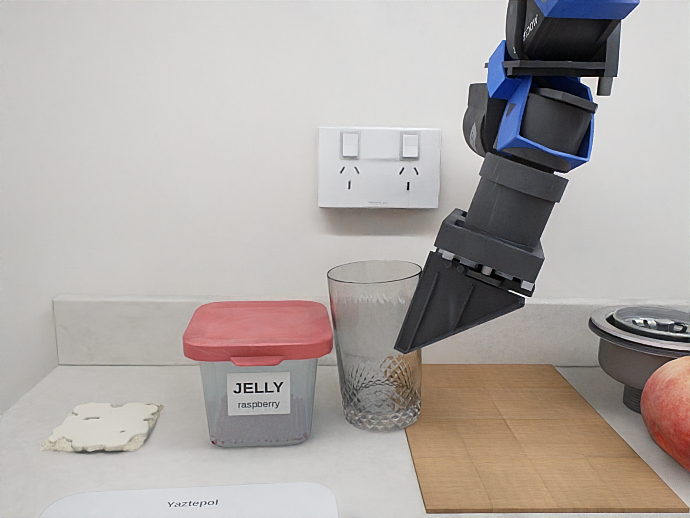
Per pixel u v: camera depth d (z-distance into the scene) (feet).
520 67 1.310
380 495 1.287
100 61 1.813
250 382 1.405
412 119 1.883
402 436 1.536
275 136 1.880
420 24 1.823
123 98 1.839
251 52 1.823
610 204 1.966
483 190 1.397
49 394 1.741
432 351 1.980
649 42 1.859
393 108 1.874
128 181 1.894
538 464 1.397
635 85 1.885
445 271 1.410
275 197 1.922
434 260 1.412
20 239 1.922
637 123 1.912
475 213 1.408
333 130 1.805
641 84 1.885
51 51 1.802
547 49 1.301
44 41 1.796
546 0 1.170
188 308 1.918
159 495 1.176
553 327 1.976
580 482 1.329
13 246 1.926
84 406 1.616
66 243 1.930
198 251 1.951
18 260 1.937
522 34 1.282
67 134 1.856
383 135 1.814
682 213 1.981
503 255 1.304
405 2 1.807
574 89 1.389
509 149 1.345
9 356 2.006
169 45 1.810
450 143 1.904
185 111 1.854
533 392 1.784
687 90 1.895
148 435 1.520
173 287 1.975
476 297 1.401
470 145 1.667
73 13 1.781
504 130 1.361
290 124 1.873
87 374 1.885
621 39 1.854
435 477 1.337
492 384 1.835
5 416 1.607
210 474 1.354
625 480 1.341
